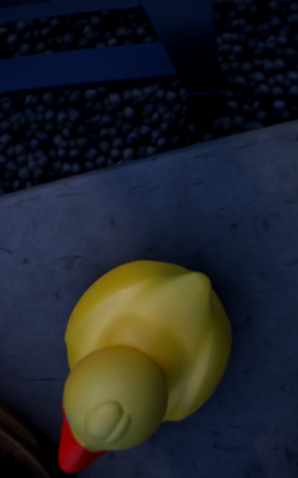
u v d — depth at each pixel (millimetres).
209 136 745
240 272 296
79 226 304
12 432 298
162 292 253
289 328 296
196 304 250
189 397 261
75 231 305
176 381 255
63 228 305
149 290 257
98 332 261
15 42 764
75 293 307
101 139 762
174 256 300
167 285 254
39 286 309
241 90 735
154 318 252
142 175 298
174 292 251
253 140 291
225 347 264
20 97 770
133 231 301
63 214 305
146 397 226
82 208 303
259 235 294
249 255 295
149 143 755
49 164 772
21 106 770
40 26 758
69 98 762
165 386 239
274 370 298
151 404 227
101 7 301
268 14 722
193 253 298
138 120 754
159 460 310
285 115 731
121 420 219
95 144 763
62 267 307
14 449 289
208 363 257
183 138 749
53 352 312
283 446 301
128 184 299
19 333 313
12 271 311
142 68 543
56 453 317
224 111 740
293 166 289
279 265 294
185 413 267
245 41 729
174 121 748
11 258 310
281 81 728
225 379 302
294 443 300
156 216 299
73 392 229
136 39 745
